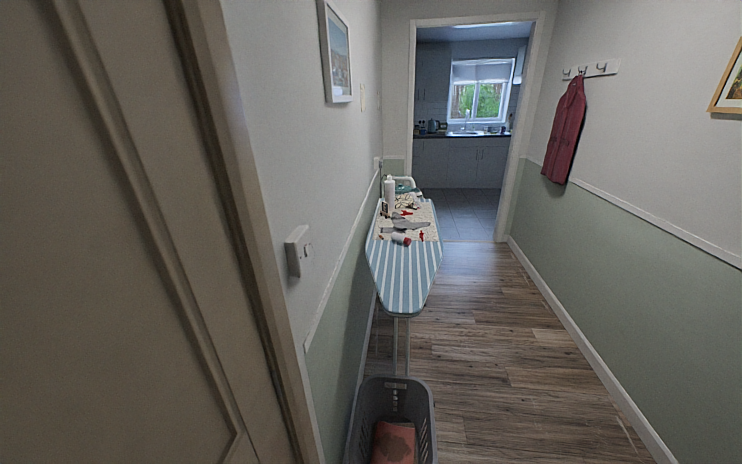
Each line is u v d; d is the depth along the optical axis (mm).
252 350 462
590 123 1761
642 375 1337
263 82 467
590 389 1548
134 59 252
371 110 1870
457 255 2891
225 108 348
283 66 540
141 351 277
